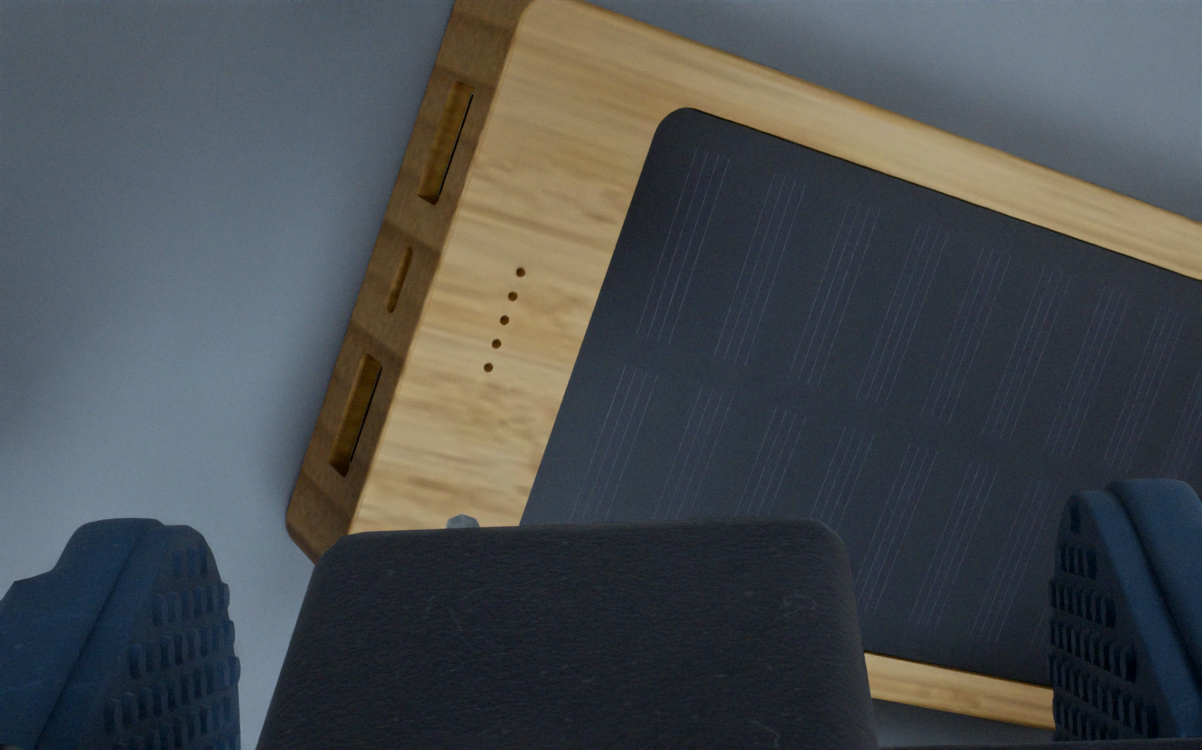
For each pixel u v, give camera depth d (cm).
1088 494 18.9
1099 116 29.9
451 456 24.8
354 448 25.4
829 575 11.9
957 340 27.6
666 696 10.7
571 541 12.3
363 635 11.5
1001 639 29.3
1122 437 29.3
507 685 10.9
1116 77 29.8
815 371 26.7
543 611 11.6
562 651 11.2
